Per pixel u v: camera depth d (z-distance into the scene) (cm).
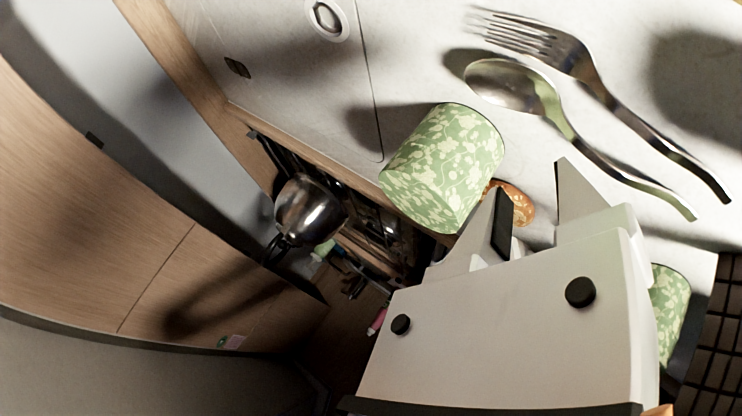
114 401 50.3
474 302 7.3
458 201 23.4
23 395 28.2
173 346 87.1
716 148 11.2
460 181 23.4
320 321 183.3
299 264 164.6
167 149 71.0
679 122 12.6
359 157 48.3
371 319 180.8
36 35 31.0
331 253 163.8
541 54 16.2
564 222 8.3
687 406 11.1
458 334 7.0
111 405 48.7
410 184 24.3
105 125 54.1
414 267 98.4
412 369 7.3
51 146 33.8
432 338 7.5
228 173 93.1
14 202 30.9
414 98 28.7
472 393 5.6
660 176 16.3
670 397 98.2
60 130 34.1
